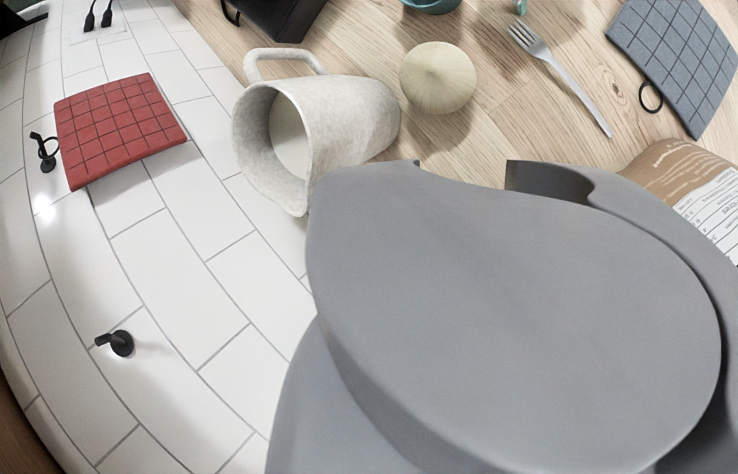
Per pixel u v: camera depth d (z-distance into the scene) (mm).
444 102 224
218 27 355
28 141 122
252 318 249
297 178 263
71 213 158
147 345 171
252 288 264
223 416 184
